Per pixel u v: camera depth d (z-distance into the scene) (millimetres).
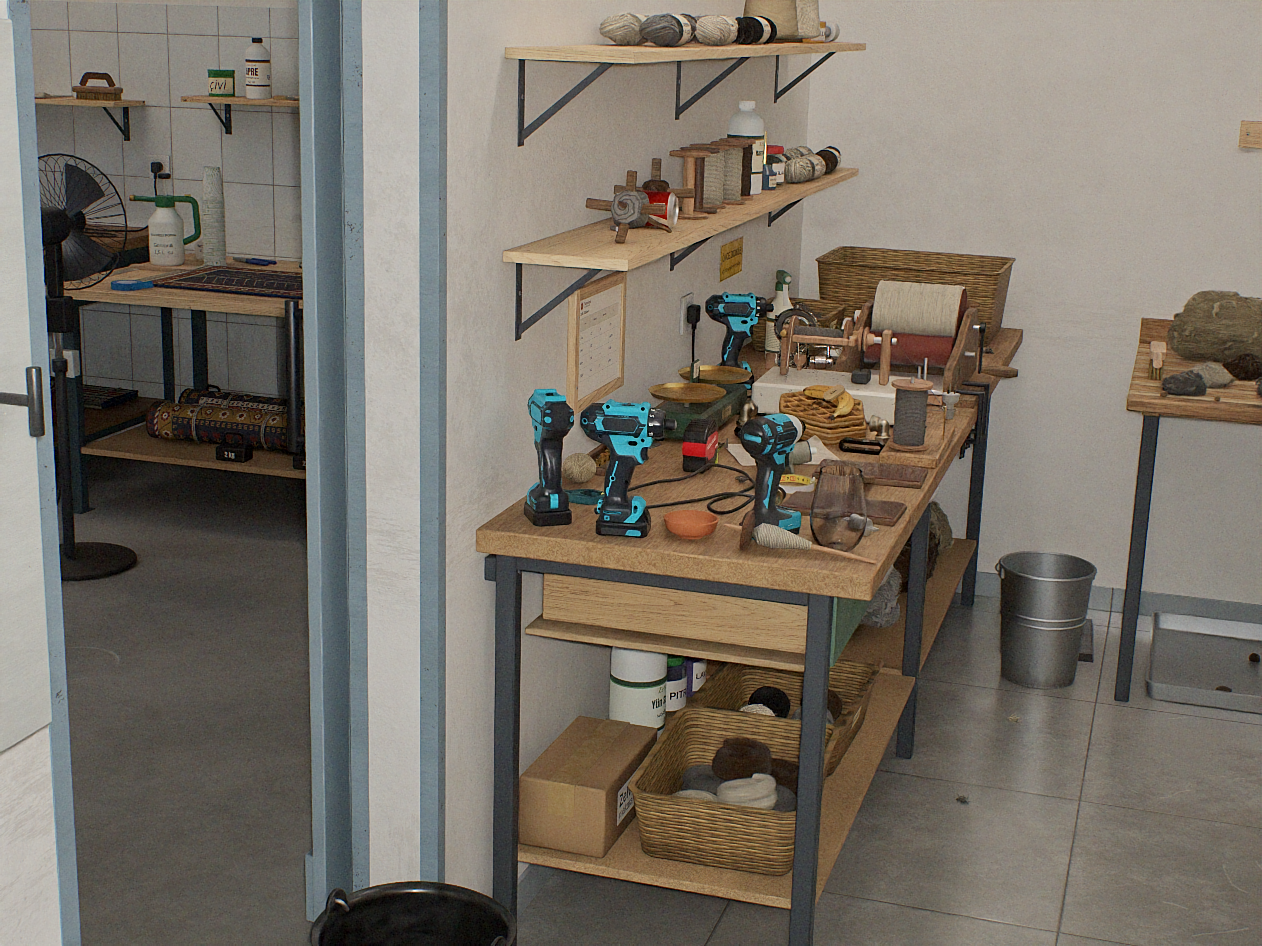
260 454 5623
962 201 4909
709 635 2871
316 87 2584
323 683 2811
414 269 2619
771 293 4767
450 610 2792
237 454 5507
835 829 3183
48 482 1742
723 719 3362
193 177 6240
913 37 4847
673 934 3198
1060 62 4746
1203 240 4740
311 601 2778
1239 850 3592
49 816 1805
